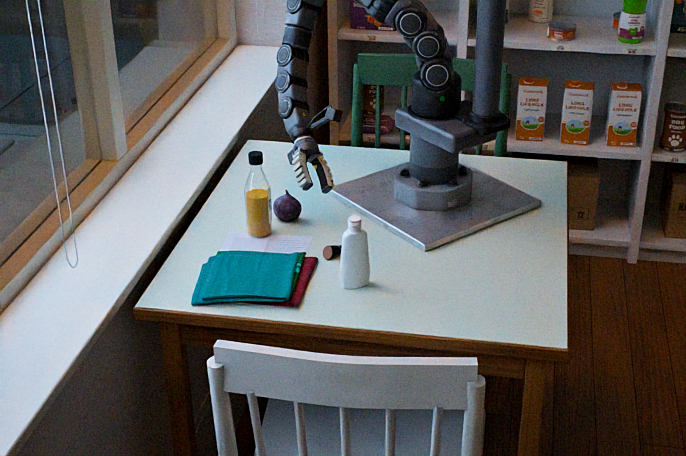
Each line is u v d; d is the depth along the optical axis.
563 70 3.456
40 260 1.870
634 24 3.072
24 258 1.833
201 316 1.782
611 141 3.270
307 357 1.436
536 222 2.068
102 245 1.941
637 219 3.324
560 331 1.726
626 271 3.357
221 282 1.839
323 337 1.756
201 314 1.783
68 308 1.748
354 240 1.803
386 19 1.953
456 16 3.364
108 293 1.790
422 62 1.985
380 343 1.741
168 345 1.866
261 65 2.828
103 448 1.816
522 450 1.831
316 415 1.994
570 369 2.888
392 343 1.736
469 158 2.343
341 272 1.835
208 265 1.916
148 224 2.014
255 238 2.017
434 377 1.429
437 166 2.066
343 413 1.481
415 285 1.859
